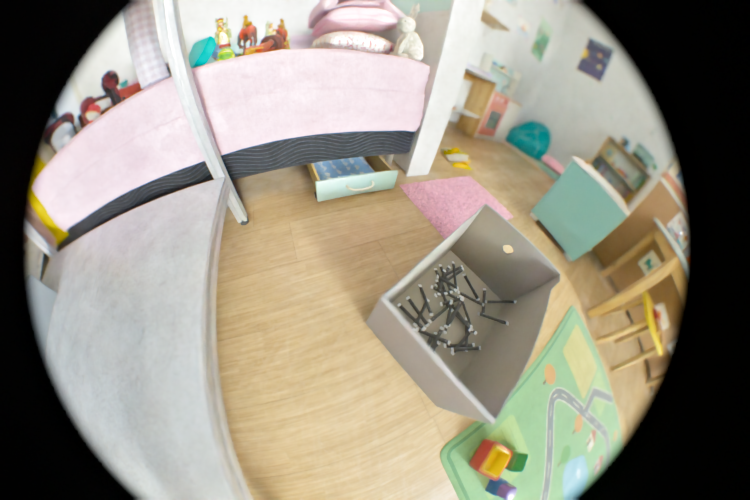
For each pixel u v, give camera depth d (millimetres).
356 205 769
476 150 1419
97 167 250
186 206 390
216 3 373
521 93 1558
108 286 222
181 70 206
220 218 419
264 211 709
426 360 276
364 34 483
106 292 213
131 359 164
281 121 512
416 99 594
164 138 359
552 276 362
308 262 587
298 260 588
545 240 781
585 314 508
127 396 123
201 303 257
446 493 206
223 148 495
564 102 1273
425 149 831
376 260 613
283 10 587
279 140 569
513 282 484
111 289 221
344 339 457
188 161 462
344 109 556
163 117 313
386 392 383
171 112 318
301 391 369
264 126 501
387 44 511
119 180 339
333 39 451
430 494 211
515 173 1274
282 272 557
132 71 383
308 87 454
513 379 234
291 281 542
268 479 219
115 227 322
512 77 1228
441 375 255
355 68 446
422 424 333
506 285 511
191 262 298
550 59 1057
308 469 253
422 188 878
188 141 413
